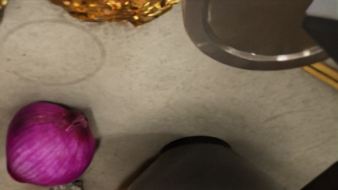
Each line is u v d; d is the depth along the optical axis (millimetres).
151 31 417
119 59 441
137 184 488
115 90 473
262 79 470
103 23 408
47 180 464
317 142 555
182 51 437
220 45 223
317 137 548
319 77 462
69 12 363
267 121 521
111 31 415
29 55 433
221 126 524
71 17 402
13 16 399
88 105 488
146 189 467
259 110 506
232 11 208
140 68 451
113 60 442
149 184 472
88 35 418
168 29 417
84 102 484
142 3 334
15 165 467
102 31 415
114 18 362
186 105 495
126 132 525
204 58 445
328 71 456
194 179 456
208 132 532
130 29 415
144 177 492
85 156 472
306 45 225
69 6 343
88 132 477
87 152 474
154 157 564
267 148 560
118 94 478
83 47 428
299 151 568
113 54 436
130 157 562
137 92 476
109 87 469
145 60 444
